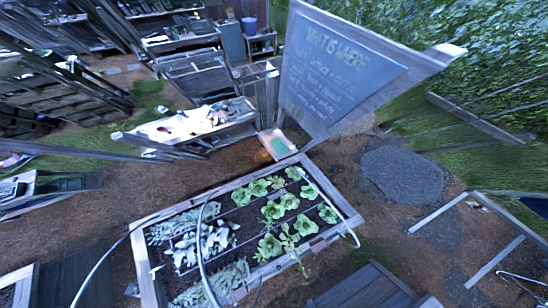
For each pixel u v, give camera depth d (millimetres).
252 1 2514
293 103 1133
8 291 1072
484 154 2084
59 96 1904
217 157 2129
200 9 2223
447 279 1447
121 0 1879
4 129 2030
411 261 1519
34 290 1017
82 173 1784
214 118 1400
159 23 2253
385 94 489
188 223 1181
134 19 2037
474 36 2210
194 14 2322
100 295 1306
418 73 383
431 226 1683
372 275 1366
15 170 1983
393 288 1188
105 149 2178
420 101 2672
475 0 2360
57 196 1671
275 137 1853
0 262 1503
